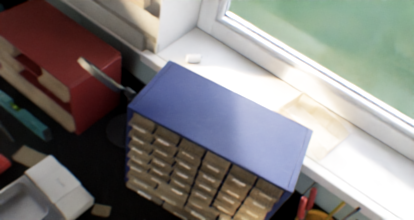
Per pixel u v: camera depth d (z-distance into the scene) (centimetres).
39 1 89.0
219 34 92.3
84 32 85.0
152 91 62.7
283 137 62.0
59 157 82.0
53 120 88.1
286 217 83.9
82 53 80.4
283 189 55.5
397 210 70.3
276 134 62.1
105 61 80.2
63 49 80.0
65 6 96.0
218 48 91.6
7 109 86.6
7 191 69.4
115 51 83.0
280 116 65.1
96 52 81.5
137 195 79.9
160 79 65.0
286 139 61.8
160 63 83.7
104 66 79.2
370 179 74.0
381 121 78.9
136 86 96.9
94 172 81.4
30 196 71.0
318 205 80.8
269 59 87.2
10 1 112.5
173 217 78.3
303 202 70.6
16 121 85.8
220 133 59.7
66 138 85.6
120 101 94.8
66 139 85.4
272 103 82.6
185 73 67.3
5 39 78.9
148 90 62.7
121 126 88.9
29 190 70.3
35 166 75.7
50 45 80.0
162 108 60.7
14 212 68.7
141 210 77.9
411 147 77.9
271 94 84.5
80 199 73.1
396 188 73.9
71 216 70.8
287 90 86.6
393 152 80.4
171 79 65.5
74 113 79.9
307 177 77.5
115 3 83.7
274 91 85.4
